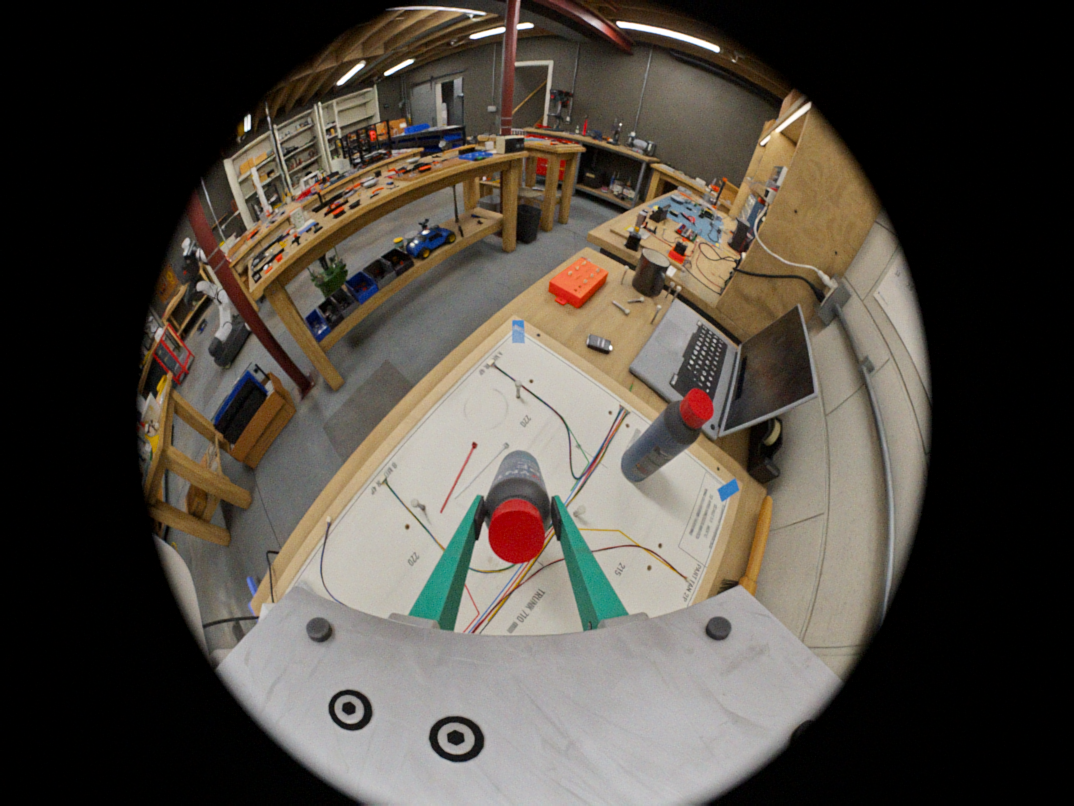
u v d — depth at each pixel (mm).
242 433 887
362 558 278
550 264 2071
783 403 275
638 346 512
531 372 436
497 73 2141
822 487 234
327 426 1254
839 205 156
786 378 293
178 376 1096
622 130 2269
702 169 2044
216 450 774
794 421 391
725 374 487
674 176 2024
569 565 111
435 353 1539
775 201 303
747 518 355
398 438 364
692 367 481
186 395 1123
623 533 327
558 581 295
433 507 325
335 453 1189
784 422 431
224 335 1231
